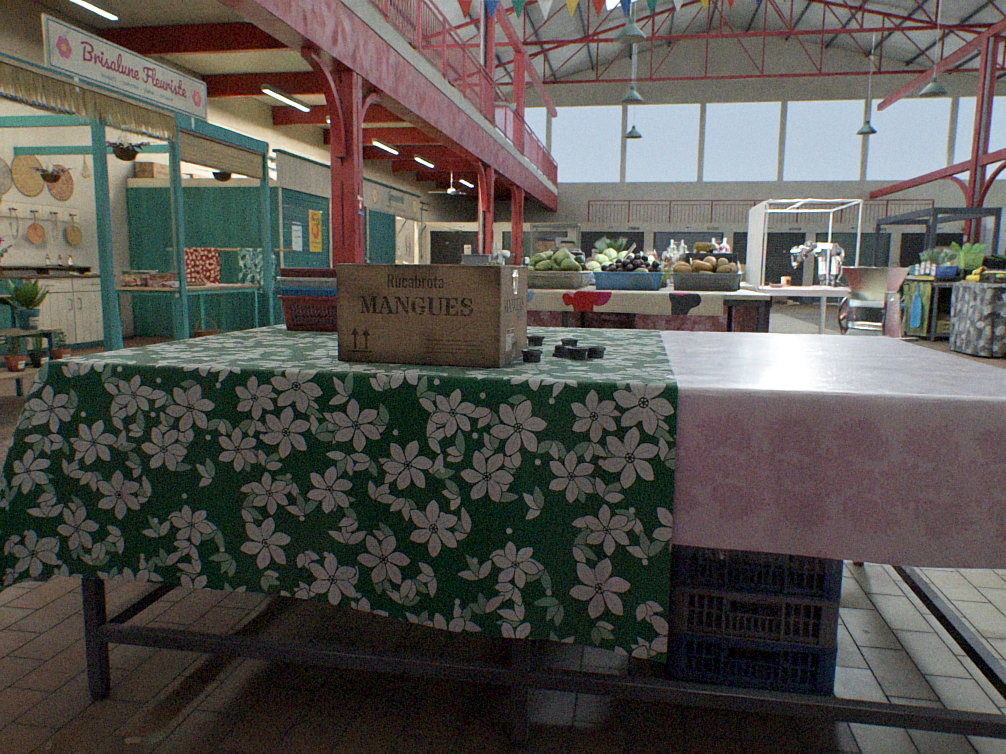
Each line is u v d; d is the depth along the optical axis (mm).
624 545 1459
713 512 1439
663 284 5499
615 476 1450
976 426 1342
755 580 1816
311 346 2015
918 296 11215
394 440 1523
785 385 1447
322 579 1569
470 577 1510
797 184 29580
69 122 6506
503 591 1500
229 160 7243
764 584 1859
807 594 1795
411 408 1510
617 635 1479
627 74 30123
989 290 8930
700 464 1433
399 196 14795
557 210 31320
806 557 1784
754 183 29849
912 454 1365
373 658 1645
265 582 1601
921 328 11397
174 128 6324
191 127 6575
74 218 9290
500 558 1495
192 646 1721
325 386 1537
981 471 1349
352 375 1530
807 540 1416
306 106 12294
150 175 10343
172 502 1609
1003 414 1332
